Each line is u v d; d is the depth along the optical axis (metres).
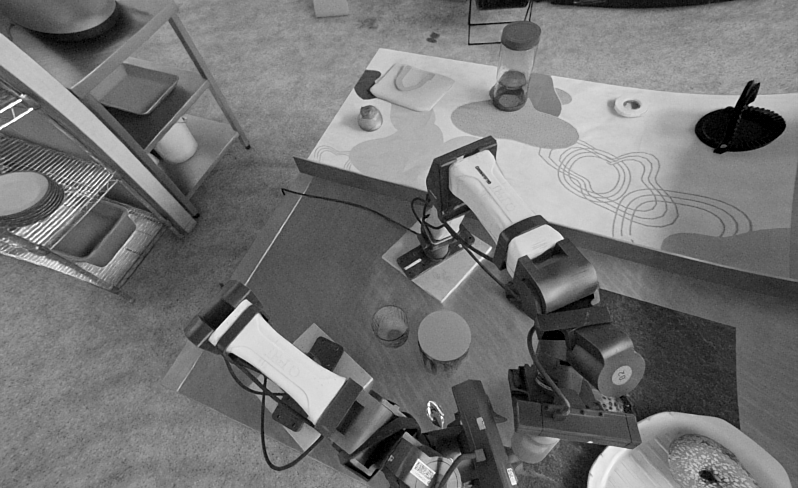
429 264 1.005
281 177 2.433
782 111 1.135
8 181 1.734
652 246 0.986
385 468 0.461
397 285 1.009
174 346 1.971
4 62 1.433
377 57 1.459
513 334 0.918
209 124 2.494
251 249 1.109
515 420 0.468
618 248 0.951
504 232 0.501
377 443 0.494
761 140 1.080
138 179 1.907
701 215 1.012
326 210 1.149
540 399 0.512
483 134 1.223
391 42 2.960
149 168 1.973
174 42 3.259
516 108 1.241
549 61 2.676
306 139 2.568
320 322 0.983
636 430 0.436
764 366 0.840
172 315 2.055
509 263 0.507
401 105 1.318
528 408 0.460
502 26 2.910
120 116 2.048
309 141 2.556
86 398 1.894
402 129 1.271
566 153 1.153
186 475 1.684
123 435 1.793
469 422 0.473
